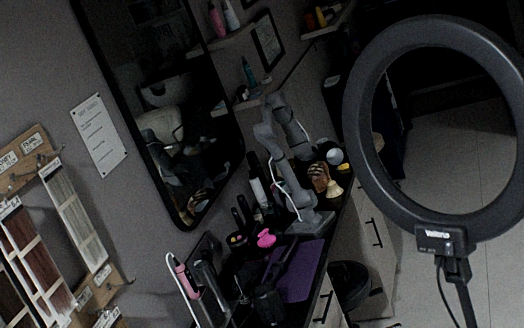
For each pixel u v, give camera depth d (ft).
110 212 6.110
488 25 17.925
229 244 7.785
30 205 5.119
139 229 6.500
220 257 7.989
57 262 5.271
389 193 3.307
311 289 6.698
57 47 5.863
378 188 3.335
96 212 5.909
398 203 3.271
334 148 9.813
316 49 14.087
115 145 6.393
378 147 12.838
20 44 5.389
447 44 2.789
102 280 5.663
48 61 5.702
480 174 13.080
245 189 9.125
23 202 5.051
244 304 6.893
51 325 4.949
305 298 6.565
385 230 10.505
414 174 14.257
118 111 6.597
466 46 2.720
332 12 13.691
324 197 8.682
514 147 13.604
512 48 2.629
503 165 13.052
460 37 2.730
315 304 6.567
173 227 7.118
